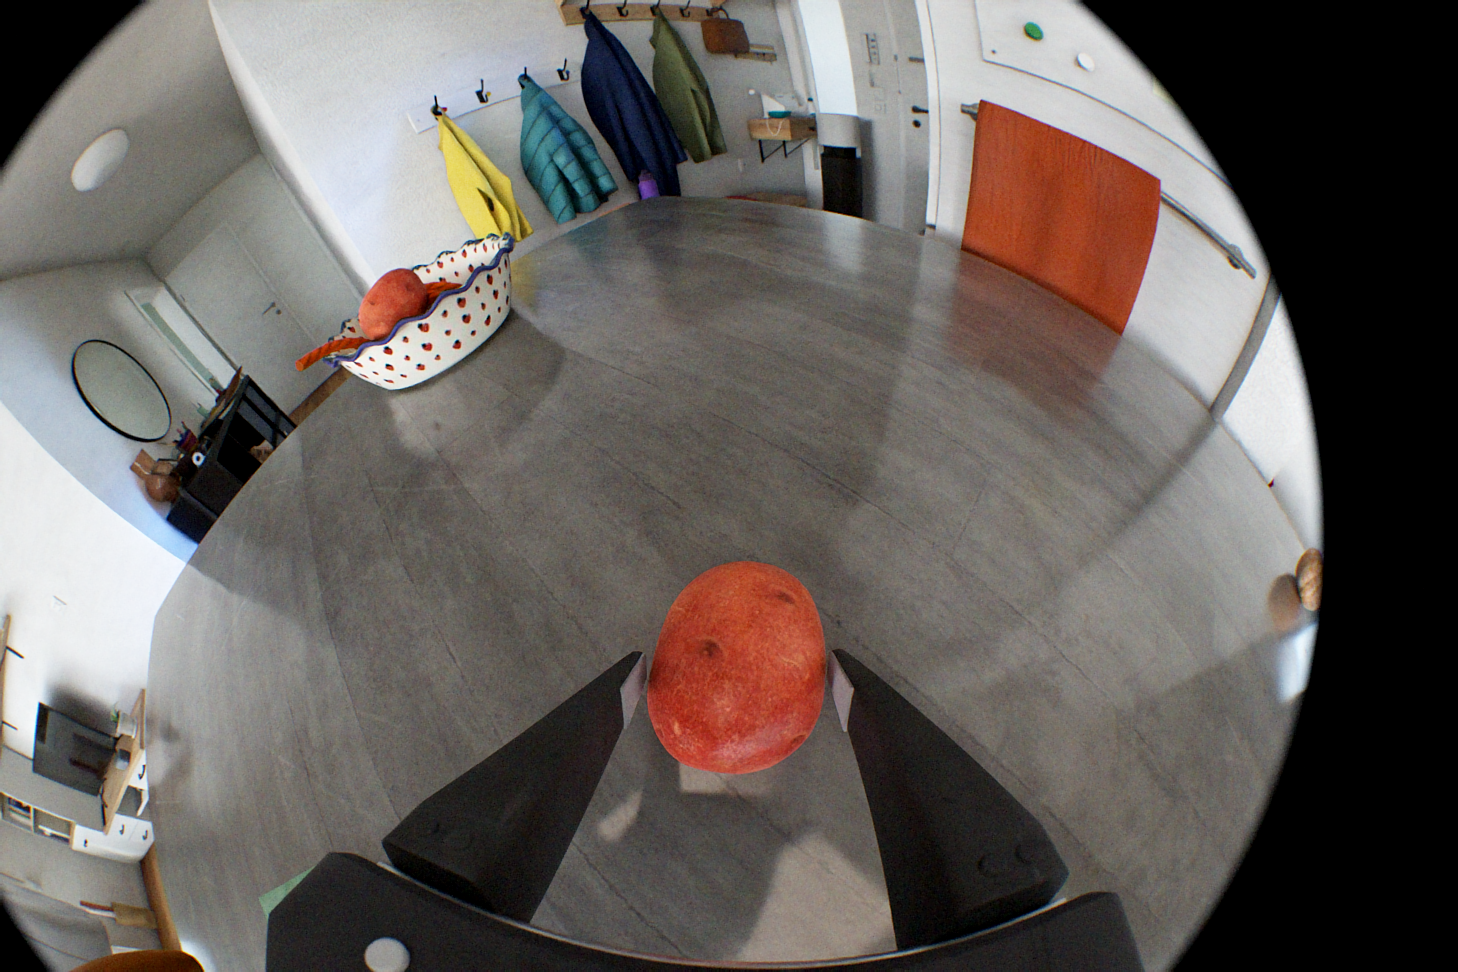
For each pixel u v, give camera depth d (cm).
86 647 73.7
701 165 147.1
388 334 31.9
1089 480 13.7
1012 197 20.9
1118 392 14.7
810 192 192.3
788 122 122.8
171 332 234.7
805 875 11.0
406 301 31.2
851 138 113.9
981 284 25.9
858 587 16.7
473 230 113.6
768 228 41.2
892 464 19.4
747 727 10.6
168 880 14.3
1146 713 6.4
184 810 19.3
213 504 120.6
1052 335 19.9
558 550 22.8
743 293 32.6
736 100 125.0
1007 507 15.6
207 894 13.8
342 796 17.8
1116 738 7.1
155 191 71.3
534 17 61.3
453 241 116.2
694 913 11.4
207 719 24.5
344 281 284.5
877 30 58.2
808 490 20.2
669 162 122.2
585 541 22.6
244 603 31.1
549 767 7.4
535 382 32.9
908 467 18.9
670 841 13.4
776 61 108.2
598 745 9.4
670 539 21.1
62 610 59.6
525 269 53.0
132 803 87.4
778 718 10.7
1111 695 8.3
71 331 52.3
